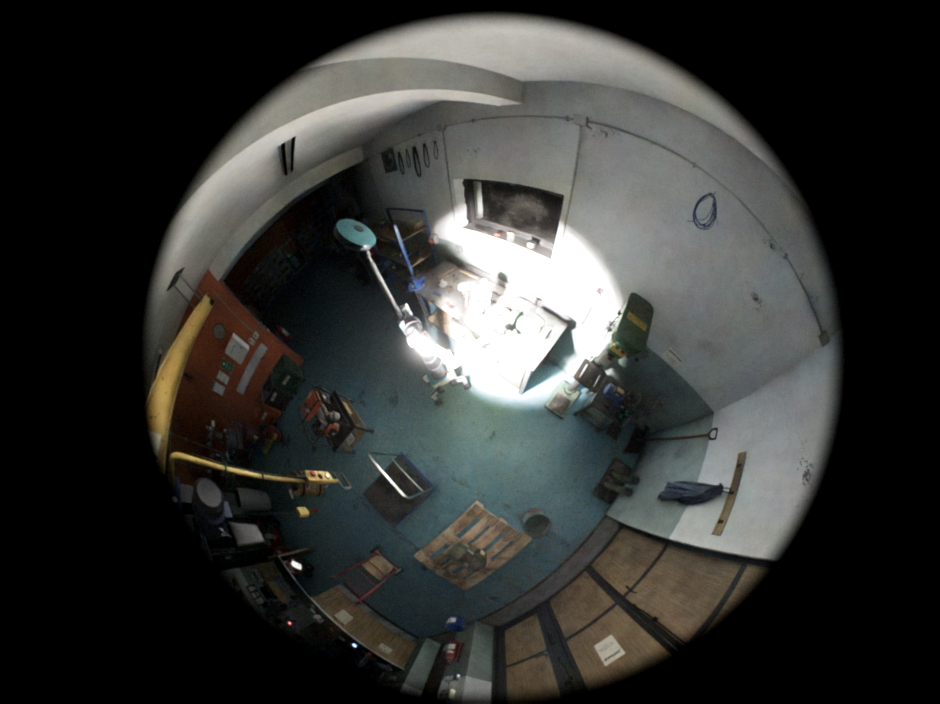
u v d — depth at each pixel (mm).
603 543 1385
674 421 1527
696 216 387
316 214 3809
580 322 1677
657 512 910
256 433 1538
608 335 1595
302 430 2098
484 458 2070
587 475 1900
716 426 845
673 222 543
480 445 2143
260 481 1298
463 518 1612
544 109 366
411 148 1023
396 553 1373
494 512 1755
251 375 1506
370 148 1094
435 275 2230
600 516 1606
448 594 1058
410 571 1234
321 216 4221
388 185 1706
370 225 2839
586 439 2114
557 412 2249
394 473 1813
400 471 1830
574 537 1508
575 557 1340
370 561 1057
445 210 1667
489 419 2287
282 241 3230
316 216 3877
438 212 1747
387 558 1300
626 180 557
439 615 749
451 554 1203
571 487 1849
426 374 2153
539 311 1909
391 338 2874
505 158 864
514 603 967
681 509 667
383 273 3389
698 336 856
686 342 978
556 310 1810
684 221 478
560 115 371
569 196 895
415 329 1171
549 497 1813
